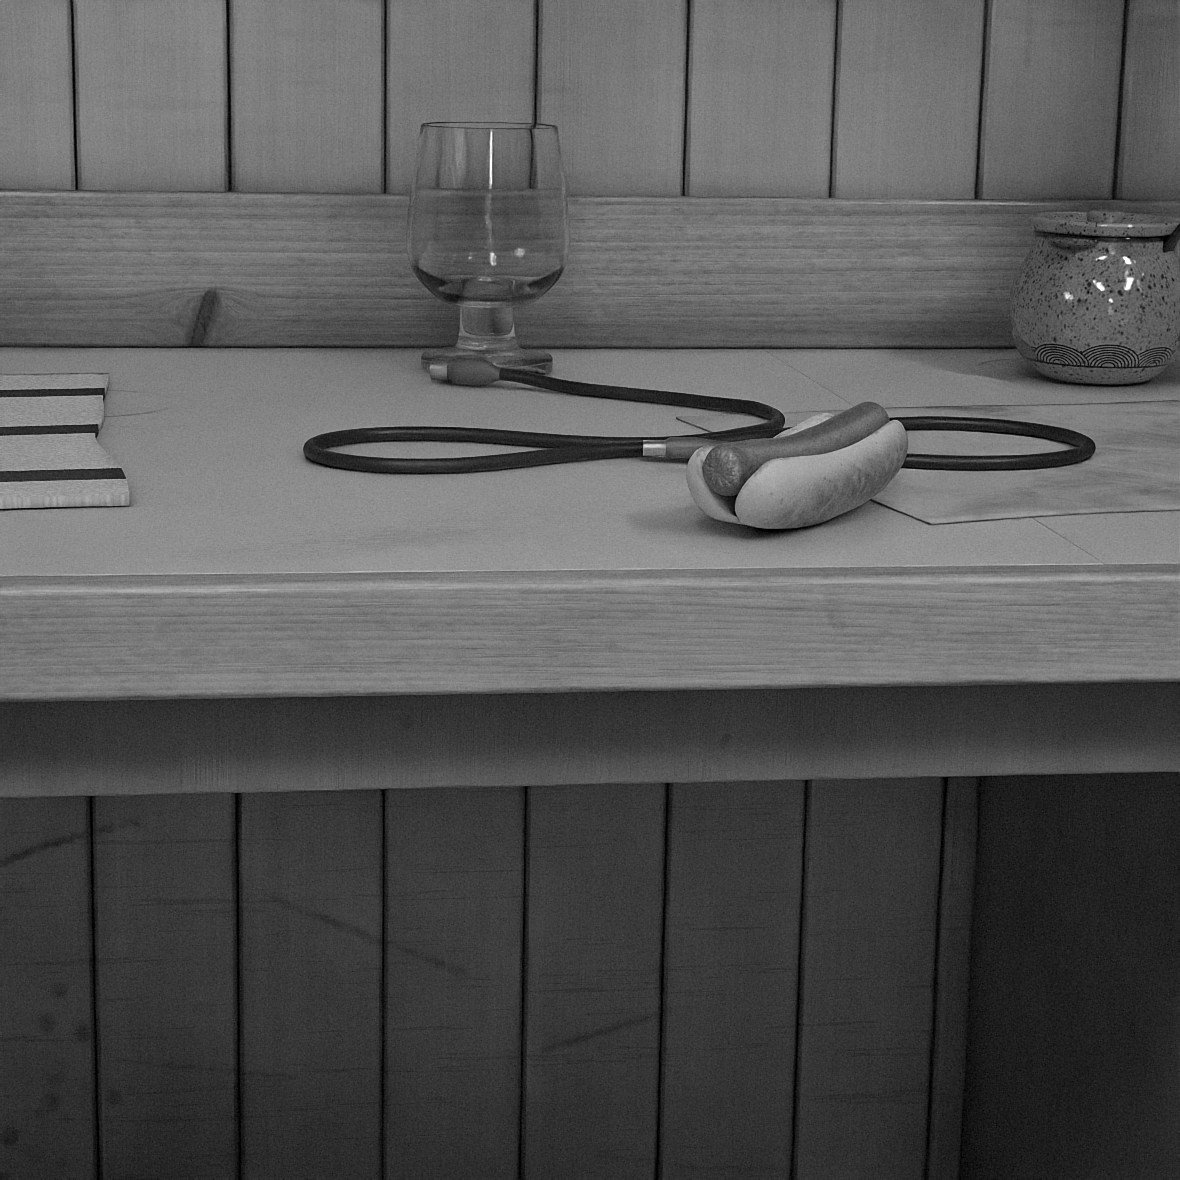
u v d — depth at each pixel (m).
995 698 1.015
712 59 1.562
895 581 0.952
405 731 0.985
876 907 1.695
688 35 1.562
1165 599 0.968
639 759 1.000
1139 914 1.393
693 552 0.988
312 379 1.421
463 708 0.986
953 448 1.231
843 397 1.393
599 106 1.558
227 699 0.972
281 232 1.530
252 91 1.529
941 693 1.011
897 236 1.582
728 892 1.678
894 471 1.071
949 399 1.393
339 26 1.528
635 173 1.570
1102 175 1.611
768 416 1.291
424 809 1.638
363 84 1.537
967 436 1.266
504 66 1.546
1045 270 1.440
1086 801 1.475
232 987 1.646
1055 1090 1.537
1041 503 1.093
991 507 1.082
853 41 1.572
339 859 1.637
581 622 0.938
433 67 1.540
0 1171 1.650
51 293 1.519
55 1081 1.643
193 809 1.617
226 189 1.541
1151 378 1.459
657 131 1.566
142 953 1.632
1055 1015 1.535
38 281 1.517
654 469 1.164
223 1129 1.665
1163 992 1.360
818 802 1.674
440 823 1.641
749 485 0.995
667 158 1.571
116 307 1.526
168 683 0.922
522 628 0.936
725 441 1.182
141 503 1.062
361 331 1.549
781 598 0.947
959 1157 1.742
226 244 1.527
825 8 1.565
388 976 1.659
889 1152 1.734
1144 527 1.053
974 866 1.698
